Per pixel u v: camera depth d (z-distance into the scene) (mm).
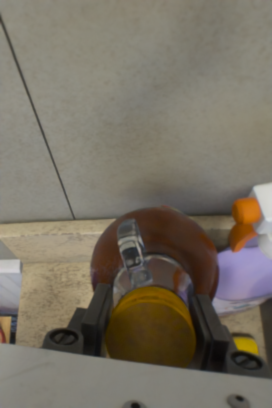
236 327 390
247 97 199
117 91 204
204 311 109
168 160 271
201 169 279
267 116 213
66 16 156
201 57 175
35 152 269
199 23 156
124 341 107
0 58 182
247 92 196
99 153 267
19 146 262
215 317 104
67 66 187
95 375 54
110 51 176
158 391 50
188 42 167
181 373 55
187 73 186
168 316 102
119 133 243
